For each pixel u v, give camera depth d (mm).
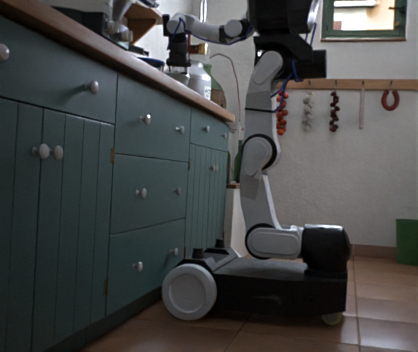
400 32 4007
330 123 3975
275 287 1974
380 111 3965
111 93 1611
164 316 2040
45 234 1294
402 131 3927
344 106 4027
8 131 1134
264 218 2164
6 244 1147
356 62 4011
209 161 2785
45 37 1253
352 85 3998
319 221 4058
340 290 1985
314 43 4086
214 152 2879
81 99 1434
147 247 1969
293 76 2164
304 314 1974
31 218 1233
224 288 2022
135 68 1700
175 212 2272
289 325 2003
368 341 1852
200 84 3411
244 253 3637
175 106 2203
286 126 4127
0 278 1133
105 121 1581
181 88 2168
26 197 1210
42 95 1252
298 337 1859
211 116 2882
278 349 1716
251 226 2177
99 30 1496
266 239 2110
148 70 1809
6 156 1132
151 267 2021
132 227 1821
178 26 2424
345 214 4014
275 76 2153
